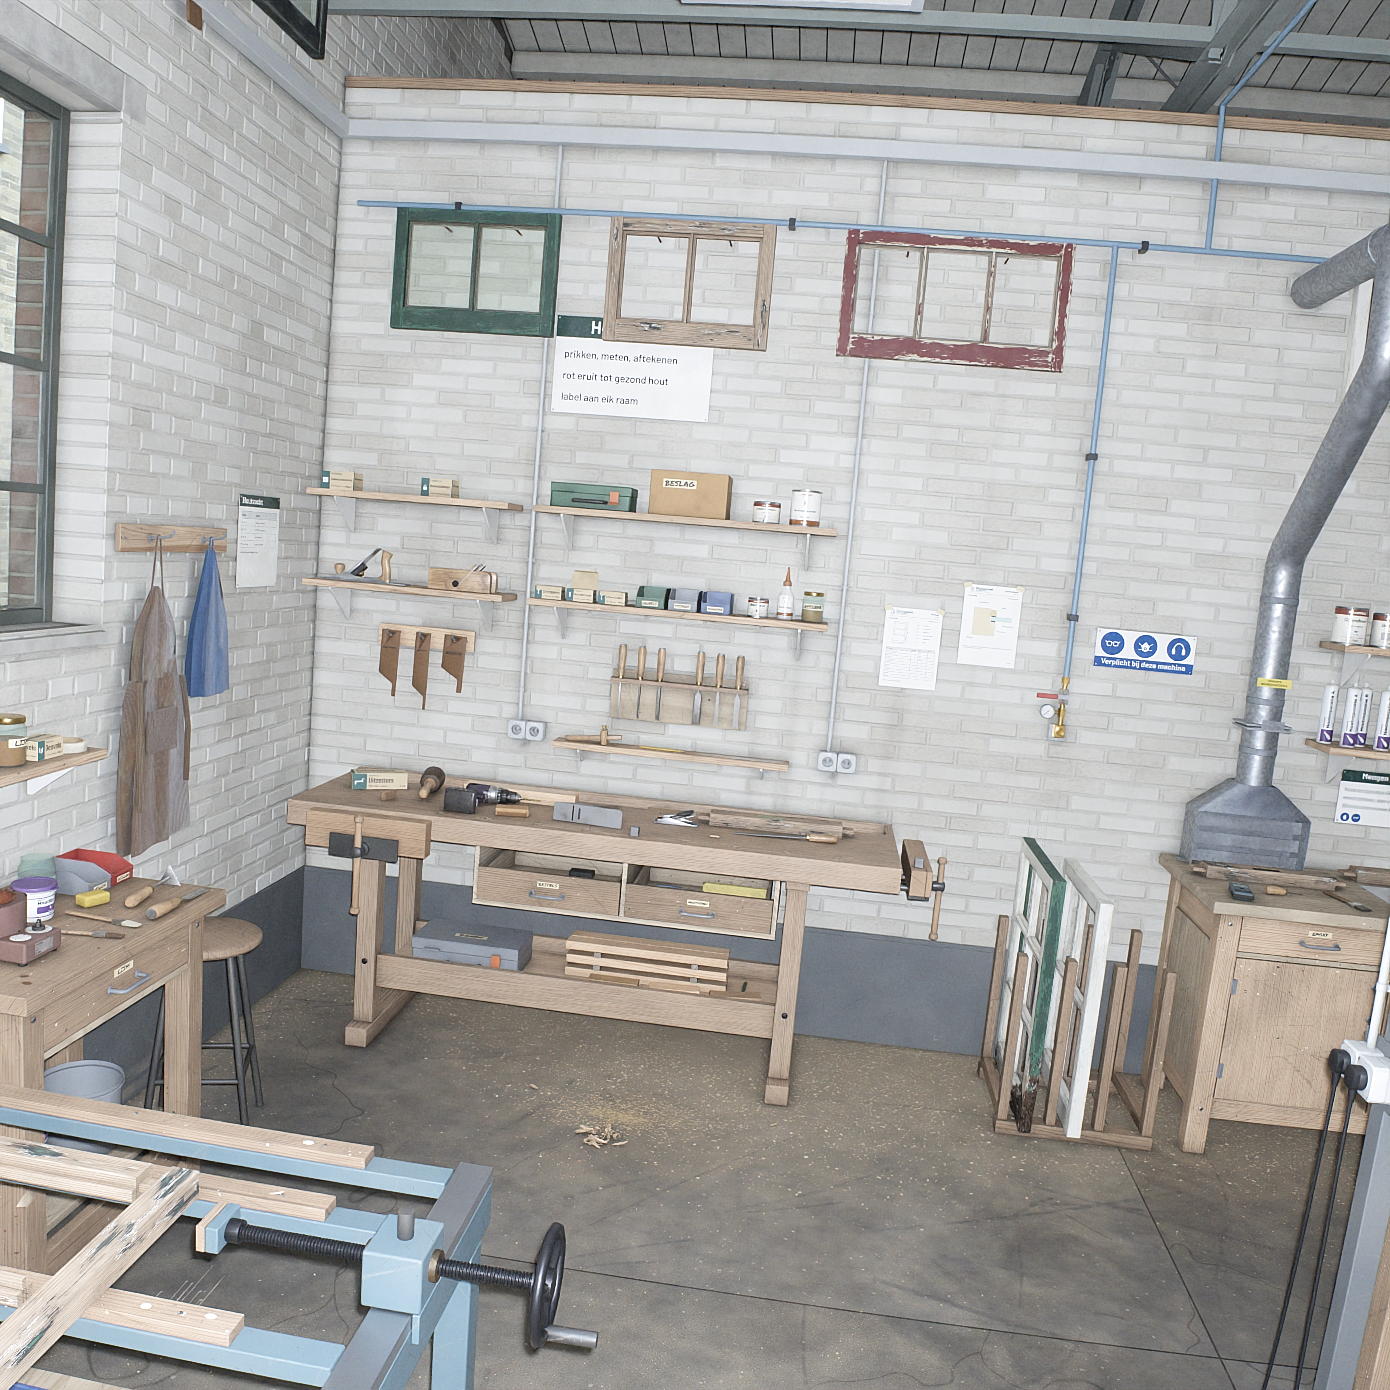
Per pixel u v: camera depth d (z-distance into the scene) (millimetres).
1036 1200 3442
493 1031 4332
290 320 4129
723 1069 4178
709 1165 3505
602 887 3974
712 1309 2820
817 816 4412
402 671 4578
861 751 4397
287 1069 3875
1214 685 4214
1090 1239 3250
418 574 4526
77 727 3145
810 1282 2961
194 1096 3035
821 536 4326
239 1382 2420
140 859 3517
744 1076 4135
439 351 4416
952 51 5936
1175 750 4256
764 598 4236
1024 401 4183
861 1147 3689
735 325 4169
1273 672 4031
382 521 4520
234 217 3672
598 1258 2990
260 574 4104
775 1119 3832
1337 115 5834
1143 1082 4309
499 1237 3043
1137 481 4164
